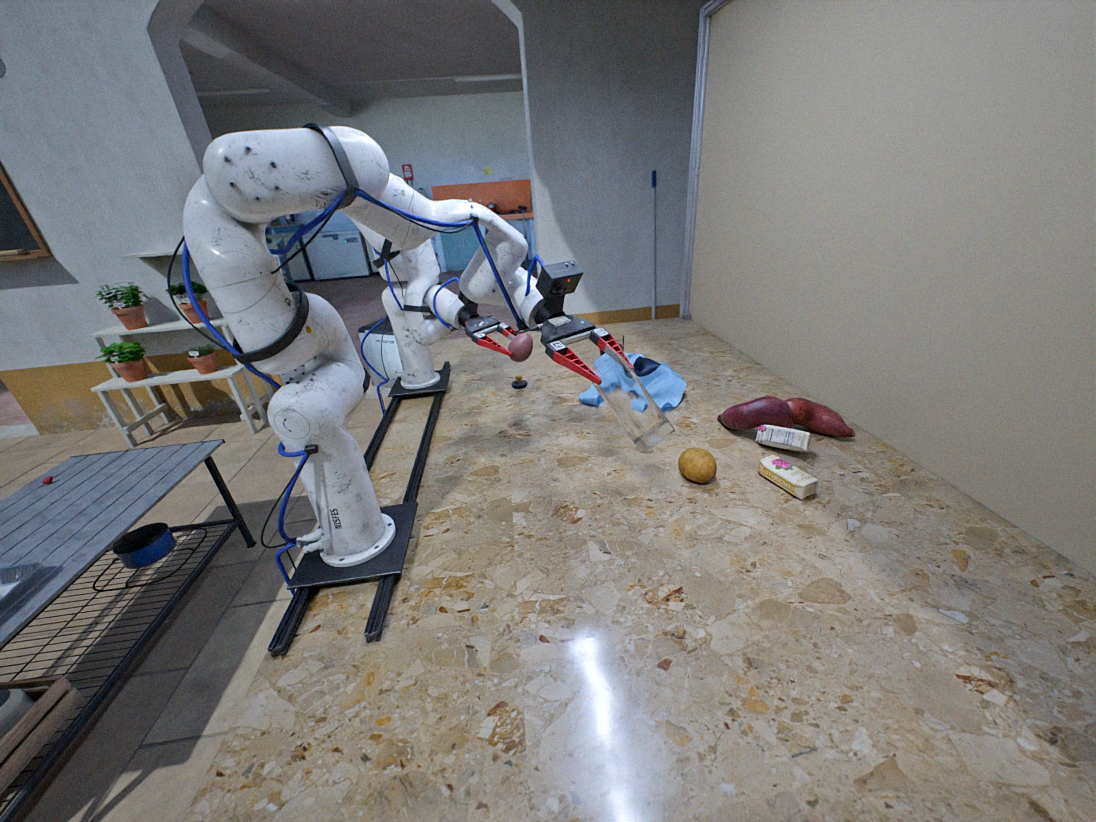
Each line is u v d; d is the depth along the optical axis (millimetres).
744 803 430
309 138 488
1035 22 629
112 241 2554
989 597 613
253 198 470
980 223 731
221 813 452
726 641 581
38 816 1056
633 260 2976
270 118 7642
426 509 874
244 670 1357
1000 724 475
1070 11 591
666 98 2578
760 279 1375
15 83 2201
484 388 1401
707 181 1641
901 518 762
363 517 711
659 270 3029
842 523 760
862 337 1003
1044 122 632
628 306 3116
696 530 769
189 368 2931
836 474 883
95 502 1362
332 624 648
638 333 1808
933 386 846
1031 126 648
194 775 1110
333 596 694
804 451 928
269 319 557
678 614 622
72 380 2872
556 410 1224
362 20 4362
